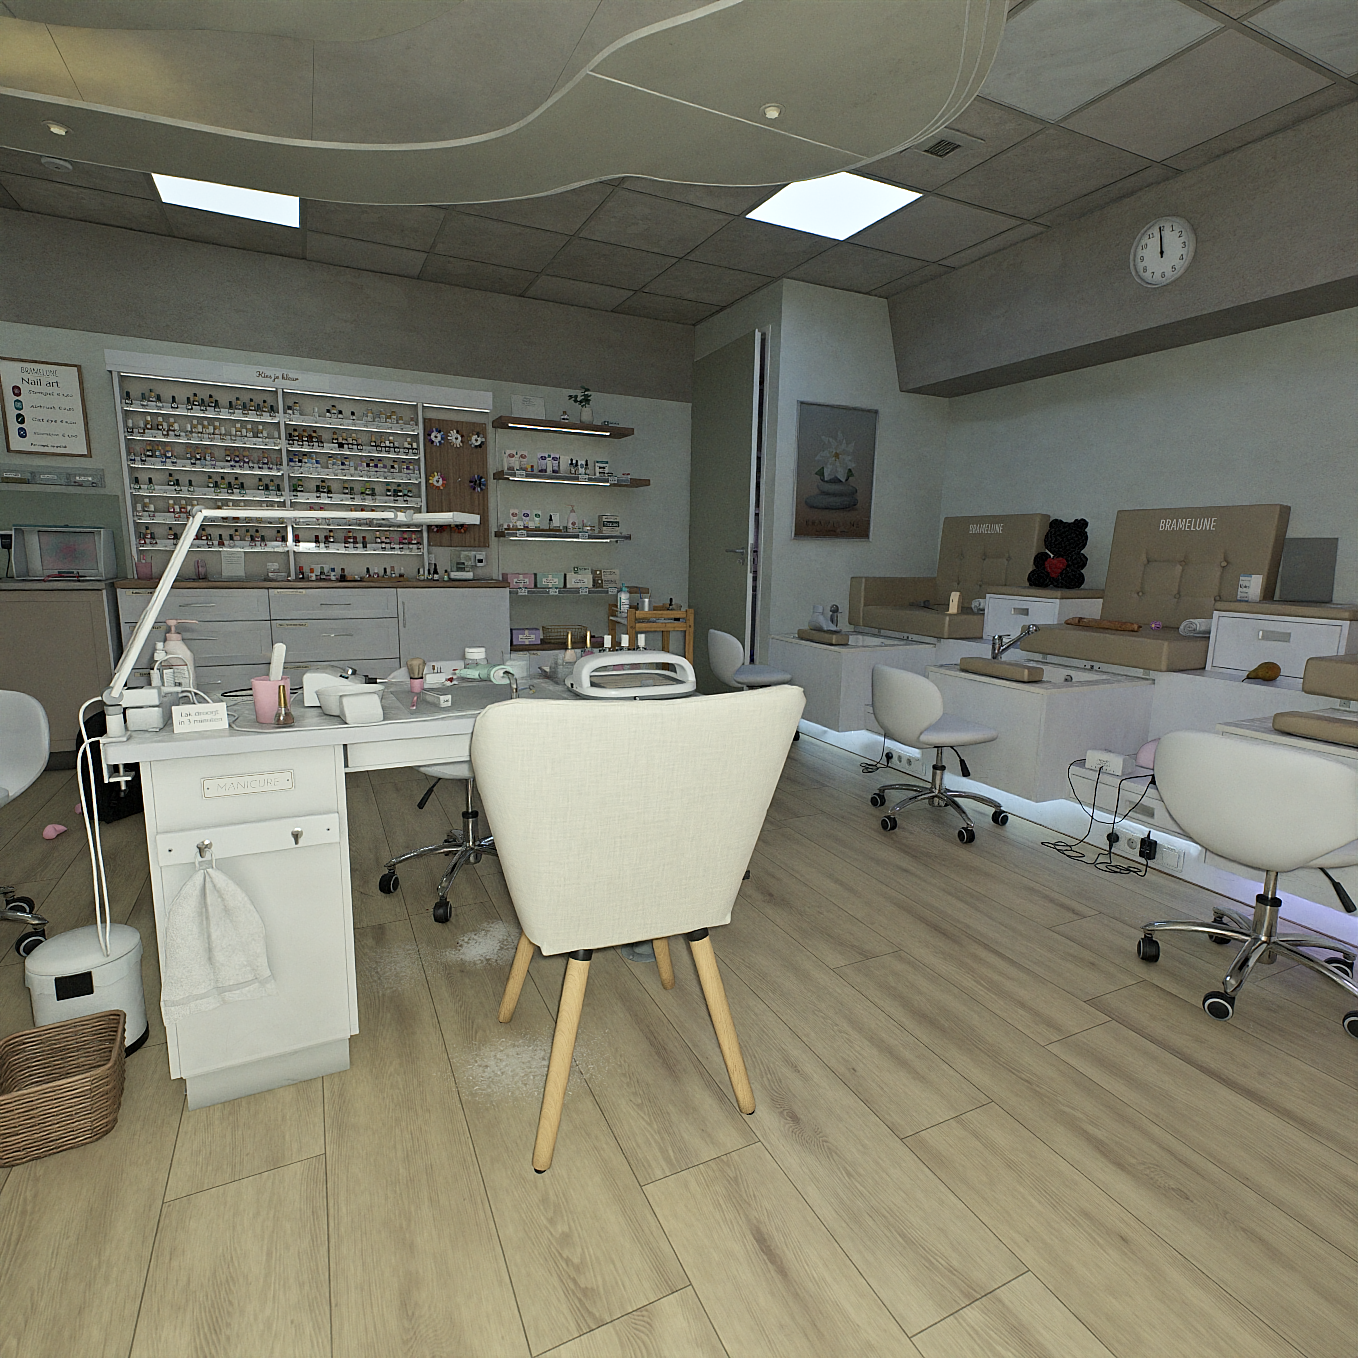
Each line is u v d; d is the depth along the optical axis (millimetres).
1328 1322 1158
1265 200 2905
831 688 4142
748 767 1379
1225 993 1883
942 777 3176
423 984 1970
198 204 3576
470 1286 1177
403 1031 1780
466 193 3005
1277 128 2789
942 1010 1903
